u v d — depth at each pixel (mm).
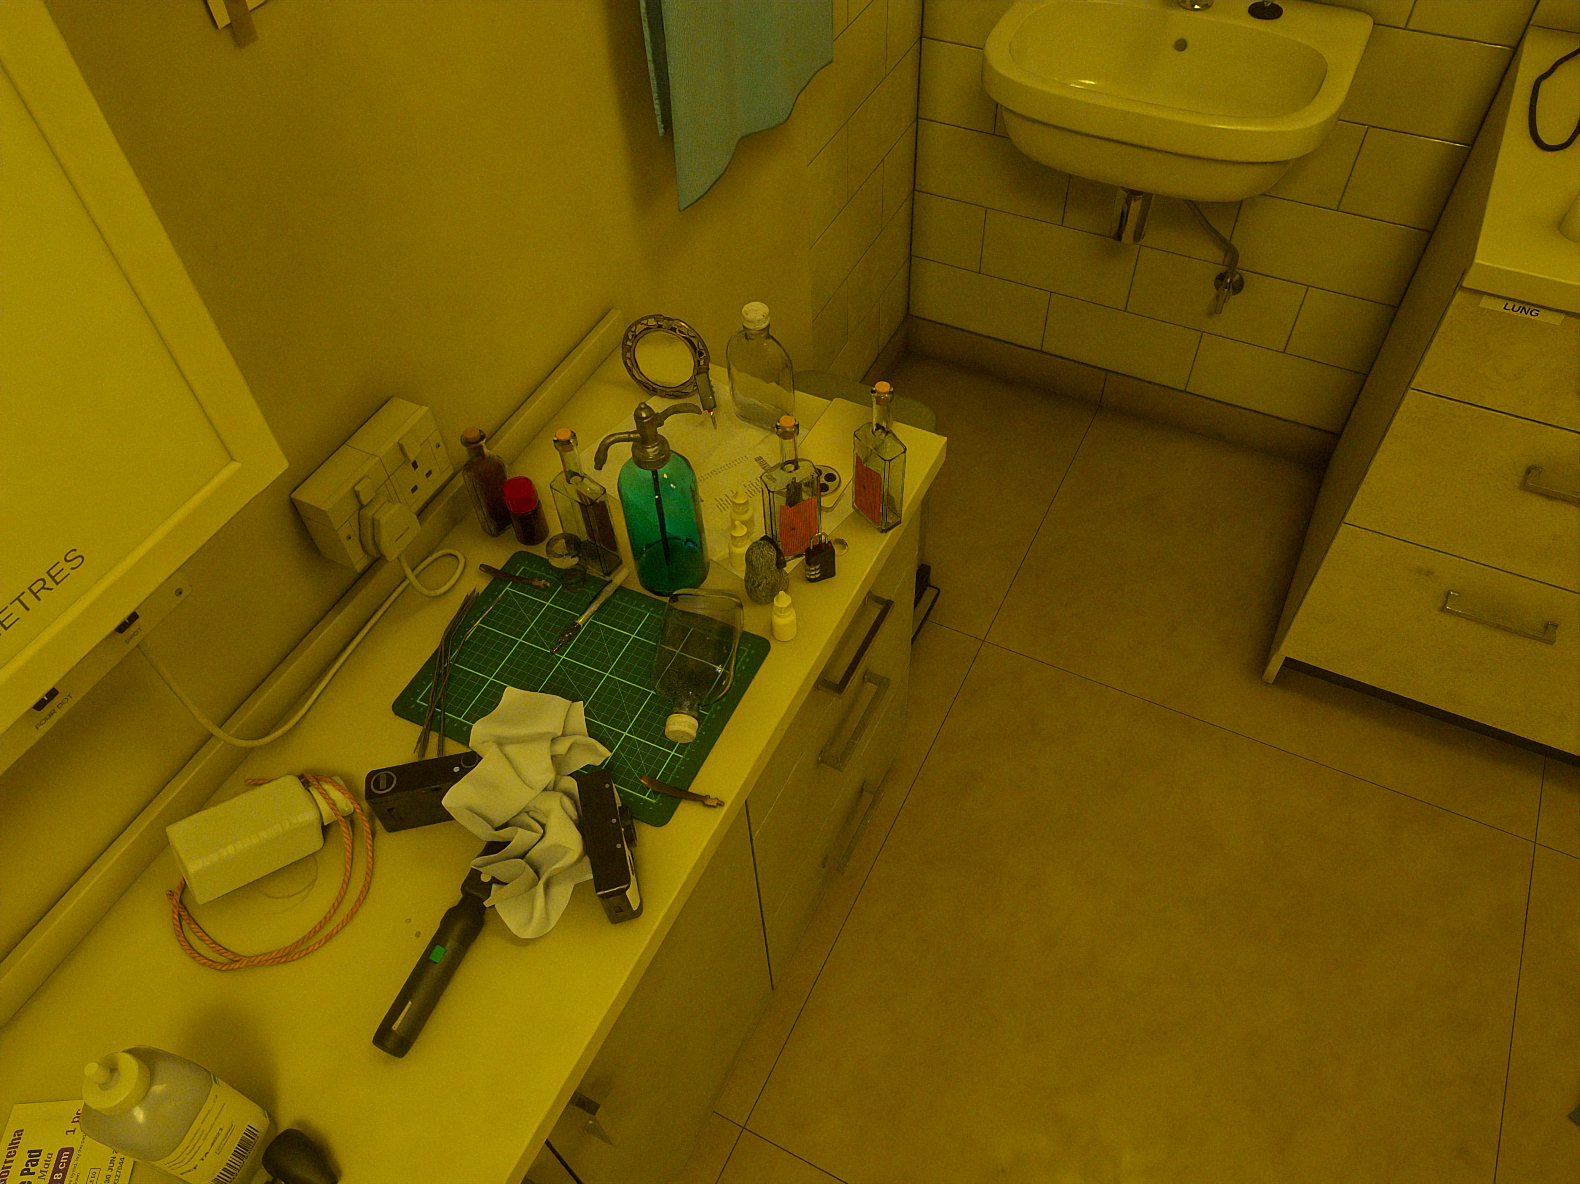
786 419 1061
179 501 511
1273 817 1818
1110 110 1545
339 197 964
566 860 934
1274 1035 1611
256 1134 829
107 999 929
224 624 1008
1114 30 1750
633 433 1030
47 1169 845
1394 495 1565
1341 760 1877
